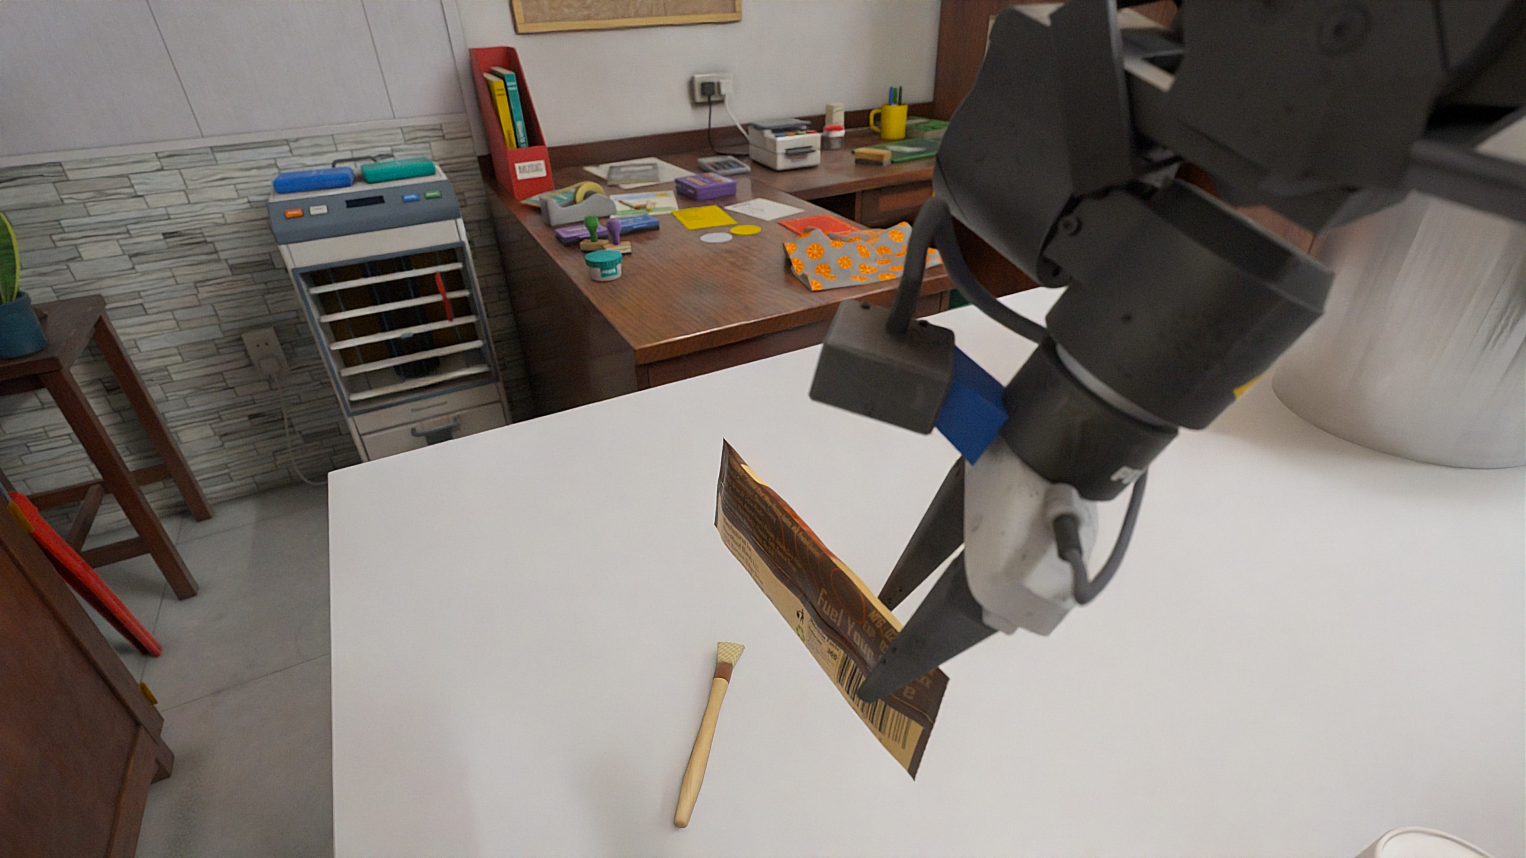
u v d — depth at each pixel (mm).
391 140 1812
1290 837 425
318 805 1244
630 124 2077
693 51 2068
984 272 2513
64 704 1039
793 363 970
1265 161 159
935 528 303
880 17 2287
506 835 440
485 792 464
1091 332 208
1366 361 738
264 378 1919
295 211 1503
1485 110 173
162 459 1821
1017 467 229
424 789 467
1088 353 209
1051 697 512
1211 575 610
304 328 1910
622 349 1084
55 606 1074
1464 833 424
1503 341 662
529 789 465
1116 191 205
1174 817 437
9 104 1477
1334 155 148
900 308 238
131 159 1601
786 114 2285
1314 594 588
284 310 1870
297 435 2022
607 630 577
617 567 640
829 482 739
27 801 910
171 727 1387
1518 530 647
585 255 1364
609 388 1240
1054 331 220
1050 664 537
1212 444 777
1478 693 505
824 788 459
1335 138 147
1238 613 574
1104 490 228
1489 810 435
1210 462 749
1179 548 640
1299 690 511
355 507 726
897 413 233
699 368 1098
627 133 2084
